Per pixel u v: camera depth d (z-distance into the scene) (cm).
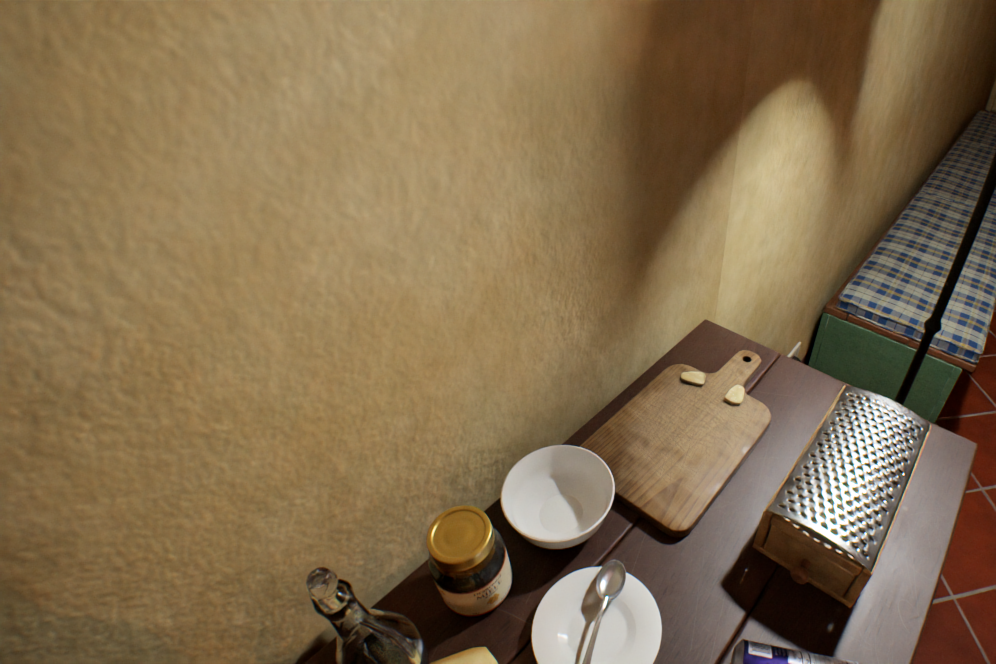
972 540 143.8
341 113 31.5
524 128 44.3
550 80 44.5
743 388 71.4
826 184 124.9
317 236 33.3
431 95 36.2
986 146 303.5
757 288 111.1
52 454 24.1
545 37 42.2
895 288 162.4
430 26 34.0
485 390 53.0
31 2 17.9
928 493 60.2
